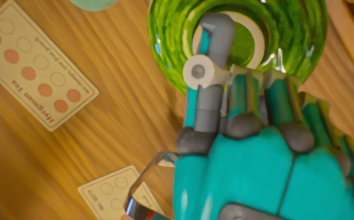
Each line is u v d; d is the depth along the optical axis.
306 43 0.219
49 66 0.328
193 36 0.222
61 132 0.350
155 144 0.343
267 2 0.210
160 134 0.339
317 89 0.308
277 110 0.142
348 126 0.316
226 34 0.140
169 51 0.234
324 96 0.310
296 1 0.211
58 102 0.339
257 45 0.210
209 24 0.141
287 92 0.149
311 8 0.213
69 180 0.368
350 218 0.134
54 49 0.322
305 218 0.127
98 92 0.331
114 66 0.322
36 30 0.318
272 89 0.153
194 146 0.140
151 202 0.364
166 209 0.366
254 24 0.206
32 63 0.329
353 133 0.318
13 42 0.324
